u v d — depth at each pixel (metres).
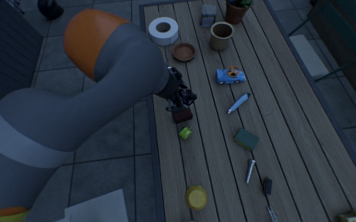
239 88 0.762
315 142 0.655
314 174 0.609
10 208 0.226
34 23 2.028
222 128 0.688
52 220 1.193
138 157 1.352
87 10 0.262
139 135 1.425
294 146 0.651
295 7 2.012
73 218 1.184
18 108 0.221
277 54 0.834
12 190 0.224
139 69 0.249
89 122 0.250
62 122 0.233
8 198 0.222
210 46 0.867
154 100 0.749
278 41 0.868
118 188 1.265
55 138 0.239
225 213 0.568
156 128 0.696
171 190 0.601
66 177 1.307
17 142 0.217
